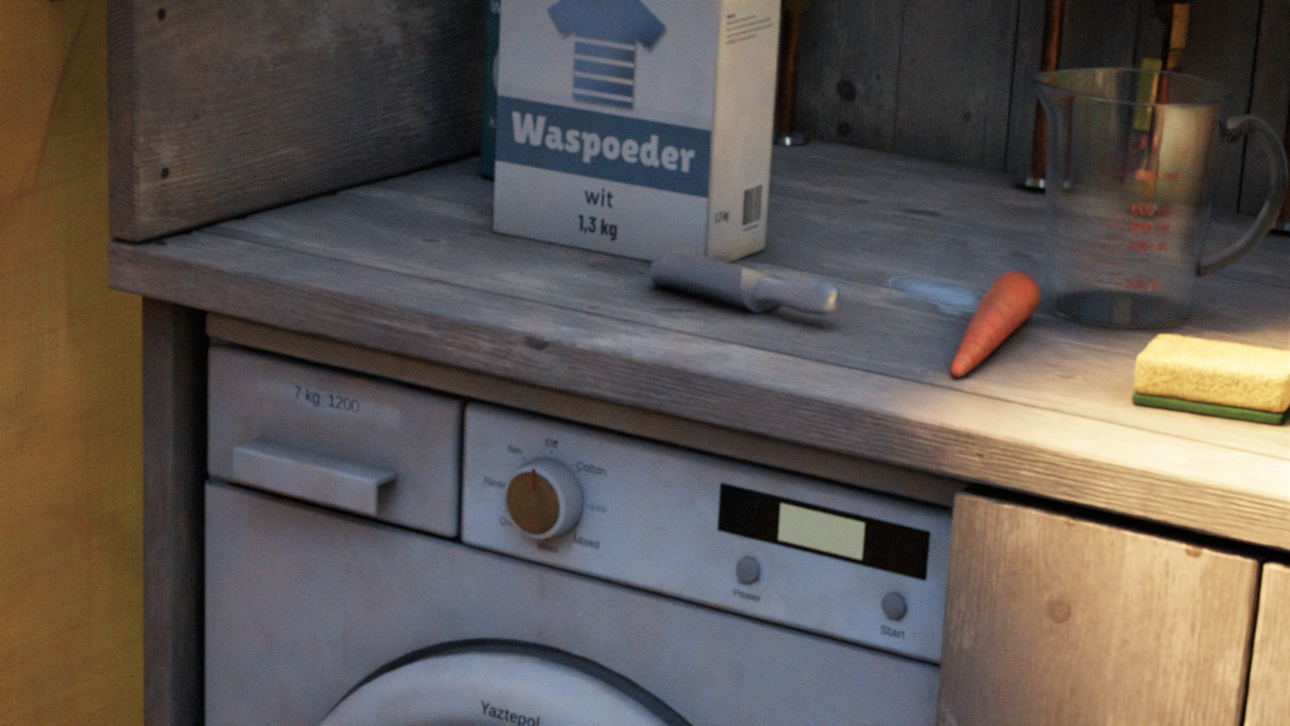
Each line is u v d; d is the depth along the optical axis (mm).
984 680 2046
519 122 2346
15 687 2425
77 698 2488
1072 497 1975
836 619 2146
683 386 2096
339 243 2334
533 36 2320
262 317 2257
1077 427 2007
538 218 2361
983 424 2004
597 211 2336
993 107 2663
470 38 2570
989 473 2000
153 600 2429
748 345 2144
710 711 2223
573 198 2342
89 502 2445
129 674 2533
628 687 2263
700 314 2205
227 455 2375
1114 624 1988
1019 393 2068
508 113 2348
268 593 2396
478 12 2571
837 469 2116
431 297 2213
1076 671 2011
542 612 2273
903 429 2022
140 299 2440
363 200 2457
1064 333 2208
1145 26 2576
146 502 2406
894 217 2496
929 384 2083
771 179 2594
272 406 2341
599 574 2234
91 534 2456
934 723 2134
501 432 2243
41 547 2411
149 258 2294
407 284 2241
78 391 2406
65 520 2427
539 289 2244
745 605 2180
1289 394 2031
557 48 2314
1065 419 2022
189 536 2420
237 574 2406
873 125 2724
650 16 2271
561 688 2242
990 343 2125
